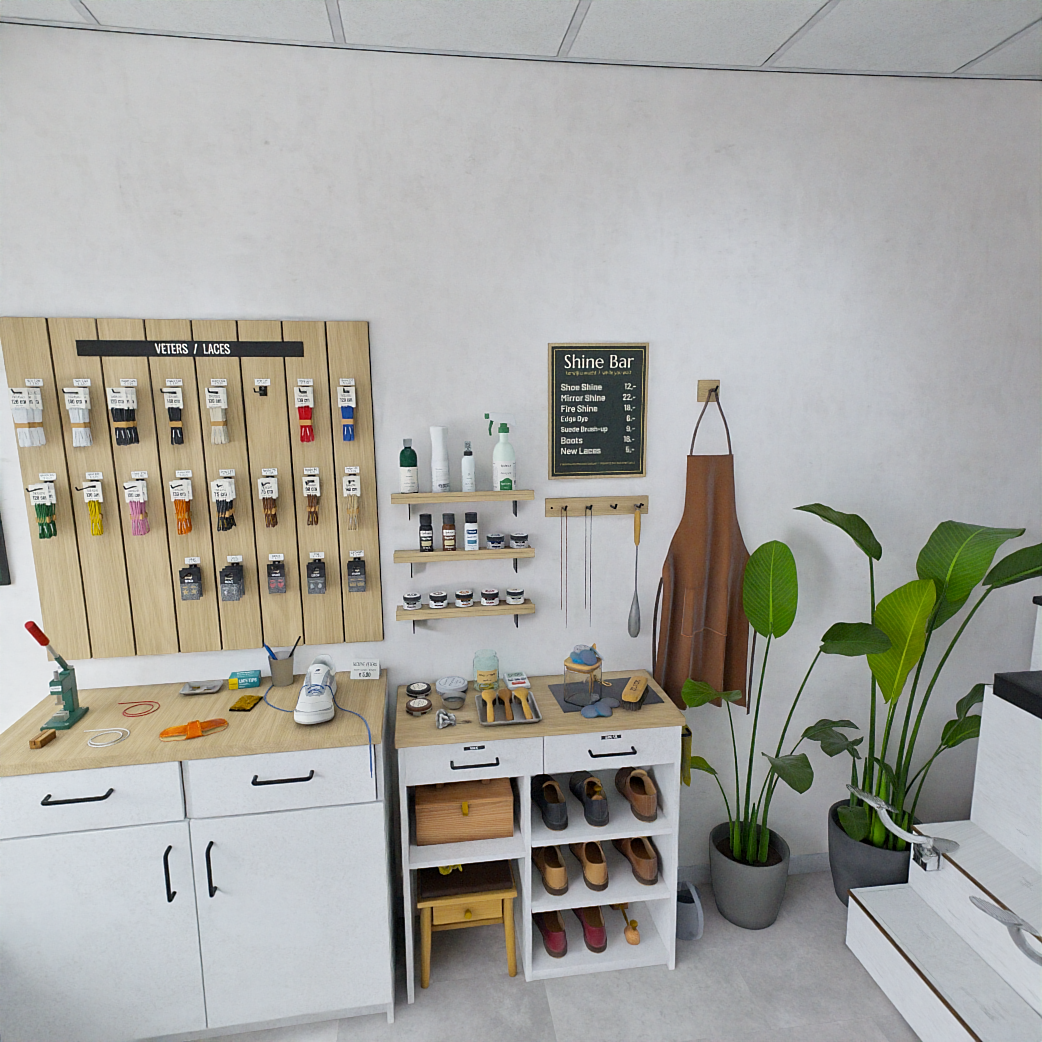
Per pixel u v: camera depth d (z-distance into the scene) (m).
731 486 2.295
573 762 2.058
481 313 2.137
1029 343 2.411
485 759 2.017
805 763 2.149
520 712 2.104
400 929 2.409
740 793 2.579
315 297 2.062
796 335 2.290
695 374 2.267
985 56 2.068
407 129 2.016
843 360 2.329
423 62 1.991
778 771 2.119
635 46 1.953
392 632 2.282
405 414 2.160
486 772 2.025
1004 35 1.956
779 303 2.263
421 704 2.118
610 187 2.123
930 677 2.602
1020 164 2.291
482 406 2.189
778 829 2.631
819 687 2.545
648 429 2.278
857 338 2.322
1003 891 1.986
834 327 2.304
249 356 2.044
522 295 2.144
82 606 2.110
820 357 2.316
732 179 2.170
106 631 2.133
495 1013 2.088
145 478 2.069
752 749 2.385
